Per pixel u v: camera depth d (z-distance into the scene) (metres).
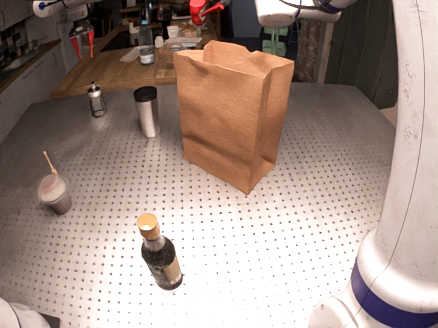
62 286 0.492
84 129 0.979
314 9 0.554
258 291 0.526
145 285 0.528
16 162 0.820
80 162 0.830
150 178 0.784
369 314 0.179
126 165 0.825
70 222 0.642
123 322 0.451
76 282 0.508
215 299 0.511
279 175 0.802
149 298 0.504
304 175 0.802
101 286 0.512
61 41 2.420
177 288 0.529
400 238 0.168
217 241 0.628
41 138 0.938
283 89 0.629
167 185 0.765
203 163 0.803
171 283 0.498
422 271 0.144
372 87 1.921
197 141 0.767
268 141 0.719
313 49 2.886
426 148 0.141
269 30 2.797
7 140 0.933
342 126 1.019
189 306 0.496
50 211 0.663
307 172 0.812
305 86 1.286
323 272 0.553
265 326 0.459
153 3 2.408
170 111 1.075
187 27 1.815
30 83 1.893
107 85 1.260
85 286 0.505
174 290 0.524
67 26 2.462
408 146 0.162
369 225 0.648
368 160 0.860
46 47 2.134
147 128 0.899
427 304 0.131
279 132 0.732
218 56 0.733
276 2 0.562
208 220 0.676
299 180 0.786
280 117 0.687
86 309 0.459
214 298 0.513
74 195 0.718
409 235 0.158
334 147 0.911
